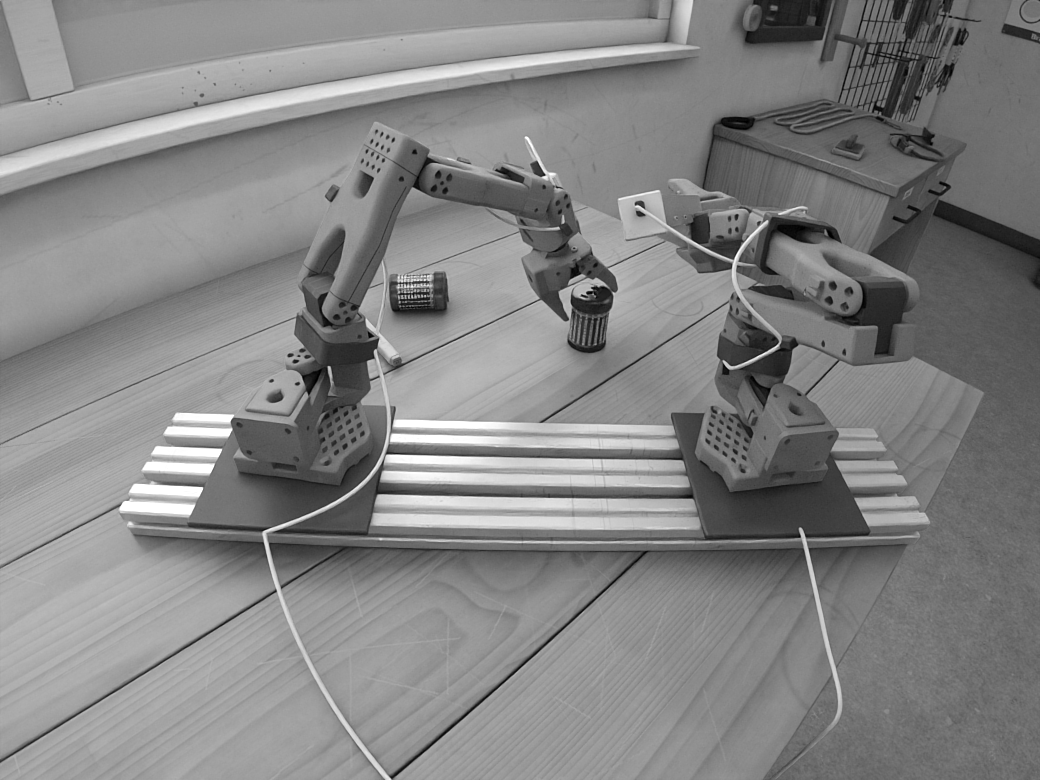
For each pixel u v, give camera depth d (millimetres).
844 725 1089
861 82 2096
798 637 407
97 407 546
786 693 375
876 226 1300
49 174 542
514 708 361
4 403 539
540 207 503
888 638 1241
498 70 898
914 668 1183
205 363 610
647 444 512
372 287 749
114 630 375
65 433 515
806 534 437
